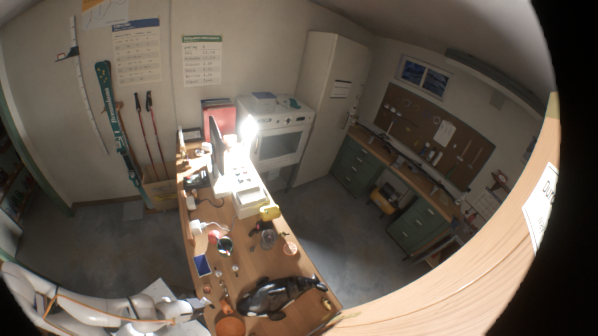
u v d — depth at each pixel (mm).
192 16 985
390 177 2029
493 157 624
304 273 593
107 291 626
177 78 1201
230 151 1326
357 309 312
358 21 1508
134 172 1255
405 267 1128
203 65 1244
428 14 553
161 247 1240
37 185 951
